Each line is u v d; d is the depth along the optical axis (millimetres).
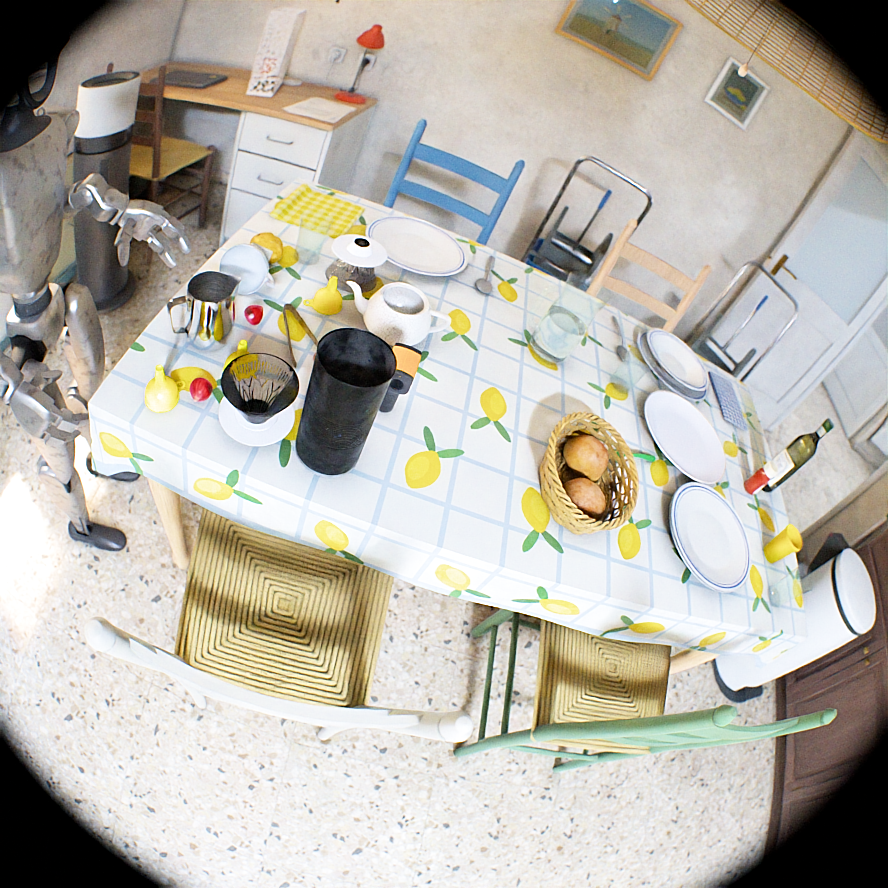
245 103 1569
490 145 2163
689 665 1158
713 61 1544
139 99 1819
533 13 1602
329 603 908
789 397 2721
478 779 1139
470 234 2550
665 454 1012
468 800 1086
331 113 1708
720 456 1108
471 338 1047
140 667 1003
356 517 703
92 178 623
